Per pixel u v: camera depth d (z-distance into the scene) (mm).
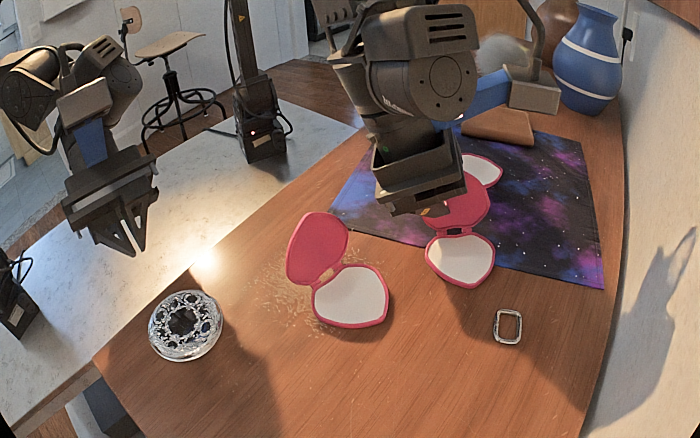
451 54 207
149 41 1973
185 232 664
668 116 300
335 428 235
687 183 213
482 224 382
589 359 252
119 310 524
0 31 1809
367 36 219
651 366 170
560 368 252
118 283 568
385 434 230
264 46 2860
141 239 292
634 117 510
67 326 486
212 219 688
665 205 262
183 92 2247
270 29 2827
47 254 620
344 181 449
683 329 146
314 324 305
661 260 233
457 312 307
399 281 336
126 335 290
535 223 378
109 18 1635
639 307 247
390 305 317
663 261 228
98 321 503
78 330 484
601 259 331
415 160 277
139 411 233
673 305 177
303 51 3192
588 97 541
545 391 239
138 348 280
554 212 390
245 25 623
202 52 2383
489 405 238
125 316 516
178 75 2297
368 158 480
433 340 288
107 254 622
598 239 353
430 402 247
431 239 370
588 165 462
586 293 304
